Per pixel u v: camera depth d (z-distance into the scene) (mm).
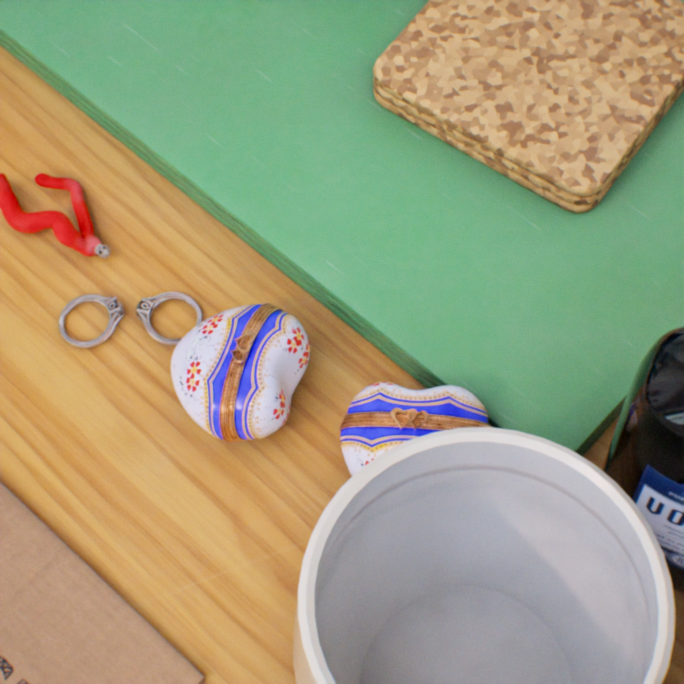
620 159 492
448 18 522
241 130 518
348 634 424
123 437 477
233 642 443
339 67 531
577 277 487
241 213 501
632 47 515
